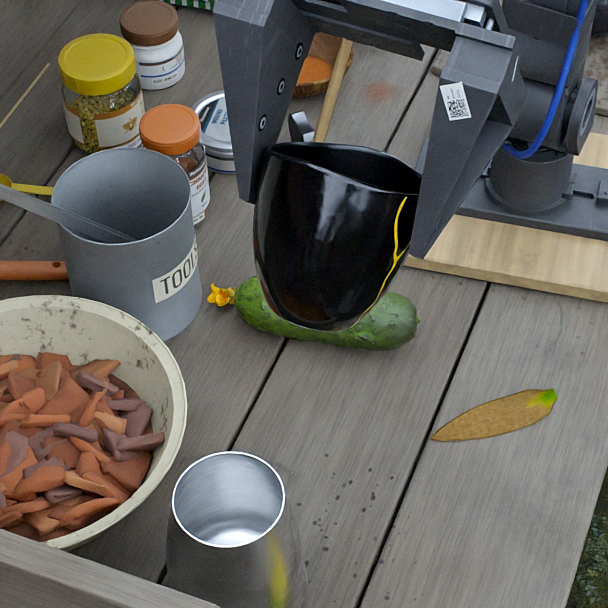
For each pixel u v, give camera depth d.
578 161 1.136
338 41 1.230
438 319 1.046
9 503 0.882
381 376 1.010
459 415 0.985
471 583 0.894
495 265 1.059
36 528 0.874
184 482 0.819
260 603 0.816
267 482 0.835
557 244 1.073
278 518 0.788
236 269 1.084
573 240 1.075
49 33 1.273
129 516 0.932
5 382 0.948
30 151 1.180
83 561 0.691
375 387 1.003
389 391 1.000
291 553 0.816
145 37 1.187
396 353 1.024
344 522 0.926
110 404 0.932
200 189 1.086
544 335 1.034
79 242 0.955
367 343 1.000
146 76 1.217
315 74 1.228
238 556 0.782
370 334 0.995
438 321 1.045
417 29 0.572
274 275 0.612
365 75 1.243
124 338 0.960
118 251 0.951
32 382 0.948
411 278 1.075
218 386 1.006
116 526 0.927
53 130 1.198
